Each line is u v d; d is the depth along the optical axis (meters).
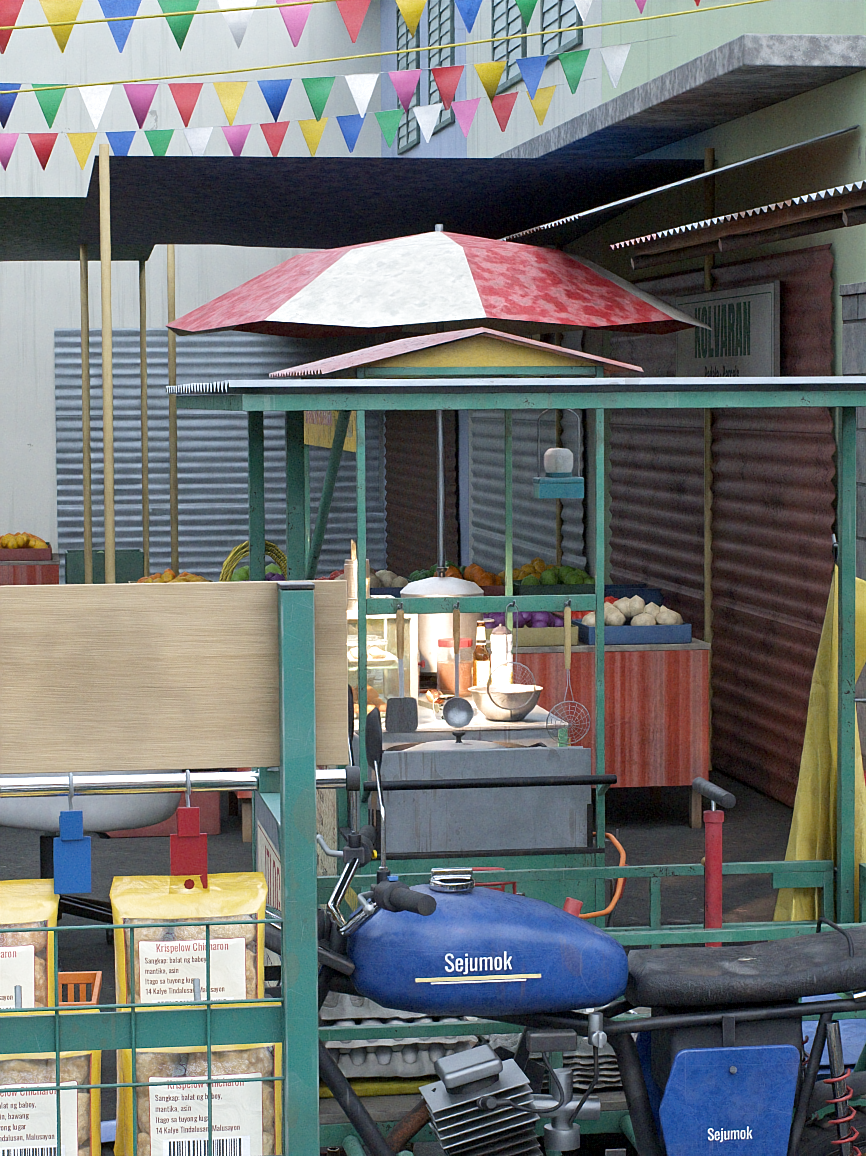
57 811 8.126
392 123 14.970
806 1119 4.703
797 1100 4.565
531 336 16.721
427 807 6.926
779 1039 4.493
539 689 7.529
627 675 10.971
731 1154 4.428
